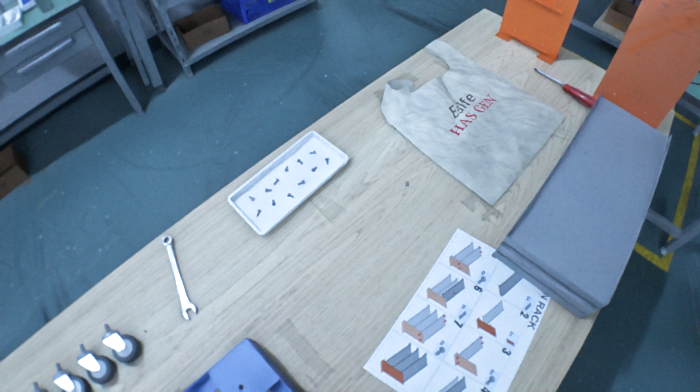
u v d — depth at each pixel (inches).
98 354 16.78
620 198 23.59
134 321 18.79
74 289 43.85
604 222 22.26
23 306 39.58
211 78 79.62
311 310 21.01
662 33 28.03
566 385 41.19
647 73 31.10
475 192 27.49
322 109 74.60
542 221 22.28
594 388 40.58
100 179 58.65
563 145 31.36
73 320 17.82
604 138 27.46
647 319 47.05
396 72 36.81
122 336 17.32
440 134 31.05
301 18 97.81
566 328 20.64
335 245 24.19
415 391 18.03
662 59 29.27
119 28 68.34
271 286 21.82
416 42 92.15
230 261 22.66
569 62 39.97
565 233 21.71
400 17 99.99
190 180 60.78
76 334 17.25
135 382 16.20
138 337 18.15
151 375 16.73
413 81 35.99
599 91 36.13
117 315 18.81
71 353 16.32
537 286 22.43
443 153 29.98
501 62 38.98
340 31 94.01
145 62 68.35
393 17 99.82
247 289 21.49
